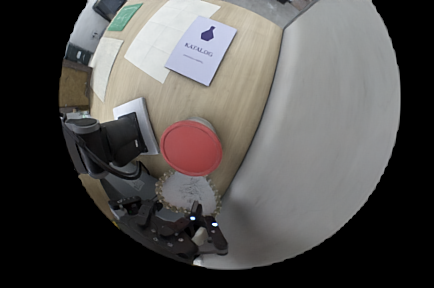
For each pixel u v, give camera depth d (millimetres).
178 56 174
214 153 126
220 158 126
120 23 131
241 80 205
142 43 163
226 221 109
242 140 204
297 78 143
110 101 141
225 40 191
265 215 65
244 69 207
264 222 55
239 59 205
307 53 127
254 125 209
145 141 152
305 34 136
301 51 144
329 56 80
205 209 91
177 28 181
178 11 179
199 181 149
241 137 204
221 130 197
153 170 163
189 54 178
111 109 141
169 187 99
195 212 62
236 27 206
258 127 214
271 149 142
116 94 147
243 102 206
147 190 100
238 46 206
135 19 150
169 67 171
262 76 214
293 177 77
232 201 149
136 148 127
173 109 181
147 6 156
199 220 50
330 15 64
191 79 188
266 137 170
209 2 194
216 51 188
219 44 189
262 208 79
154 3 161
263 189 106
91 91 107
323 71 90
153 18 165
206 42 184
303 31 143
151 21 165
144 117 154
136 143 133
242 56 207
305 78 124
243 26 209
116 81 147
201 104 191
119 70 149
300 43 150
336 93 66
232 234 63
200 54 182
